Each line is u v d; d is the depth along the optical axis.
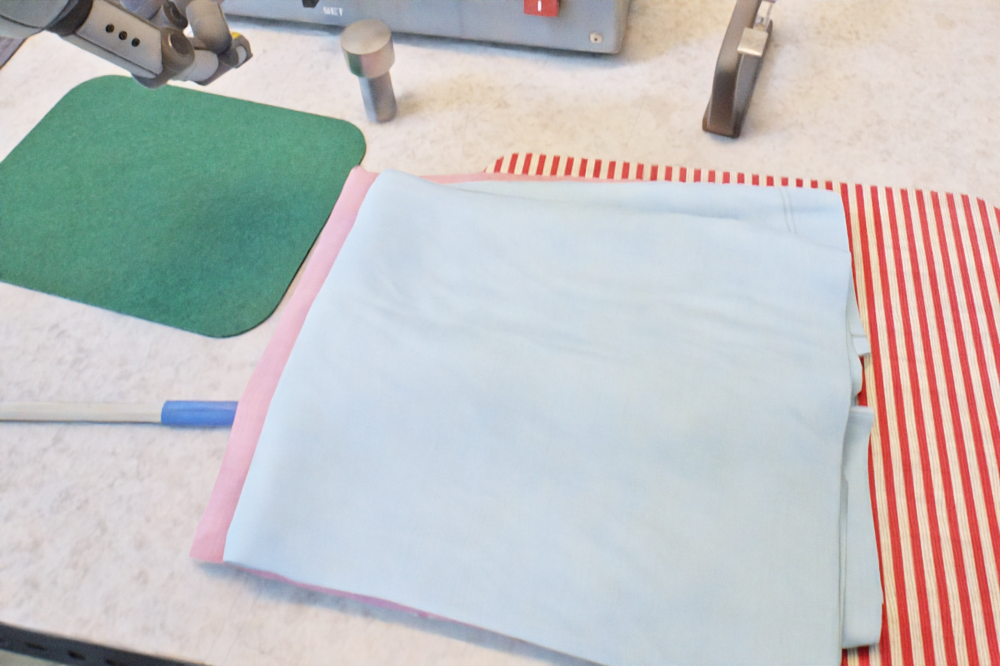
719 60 0.555
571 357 0.436
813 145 0.584
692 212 0.509
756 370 0.433
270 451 0.407
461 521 0.402
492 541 0.396
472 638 0.388
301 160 0.580
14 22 0.356
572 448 0.418
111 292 0.513
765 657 0.364
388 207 0.511
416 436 0.423
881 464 0.433
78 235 0.542
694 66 0.639
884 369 0.468
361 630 0.391
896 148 0.580
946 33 0.658
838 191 0.551
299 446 0.409
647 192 0.515
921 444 0.440
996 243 0.522
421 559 0.392
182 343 0.492
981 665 0.374
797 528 0.398
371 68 0.568
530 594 0.383
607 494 0.408
